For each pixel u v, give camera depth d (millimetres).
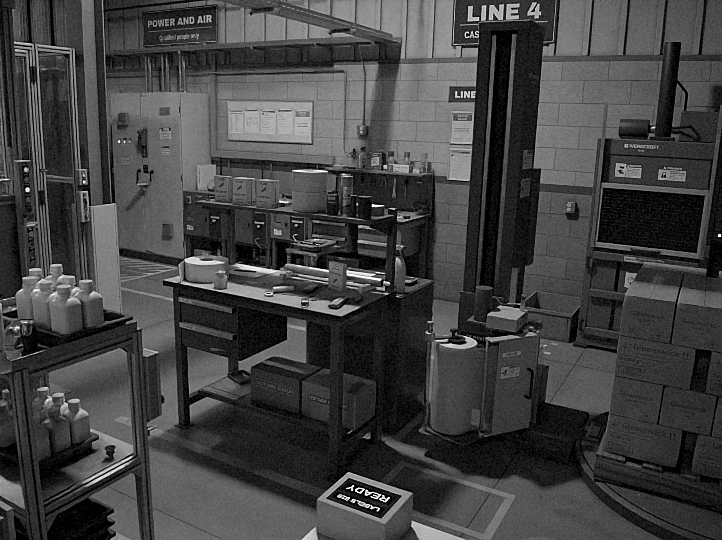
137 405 2148
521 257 3688
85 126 4815
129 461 2163
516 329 3336
